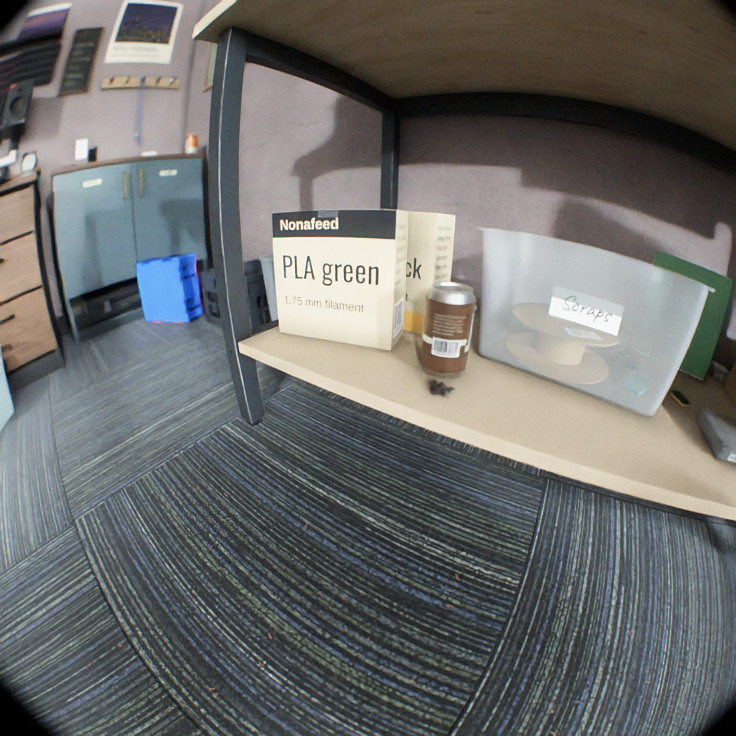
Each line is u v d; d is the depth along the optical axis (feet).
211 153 1.207
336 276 1.520
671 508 1.138
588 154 1.755
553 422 1.051
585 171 1.838
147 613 0.716
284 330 1.775
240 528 1.238
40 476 1.109
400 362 1.481
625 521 1.167
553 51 0.935
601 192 1.835
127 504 1.199
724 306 1.082
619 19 0.405
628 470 0.778
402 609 0.941
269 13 0.782
